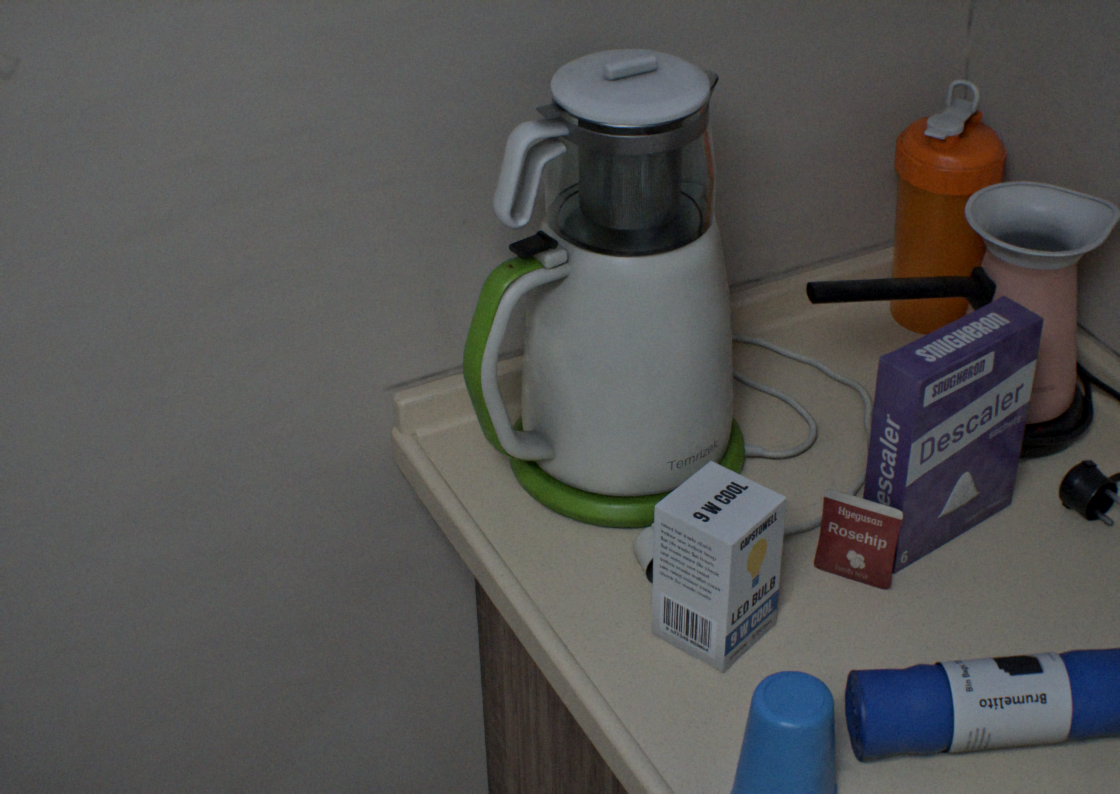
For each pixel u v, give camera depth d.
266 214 1.260
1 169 1.141
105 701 1.432
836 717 1.146
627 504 1.299
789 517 1.318
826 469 1.366
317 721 1.563
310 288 1.312
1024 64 1.434
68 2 1.102
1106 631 1.207
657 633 1.209
